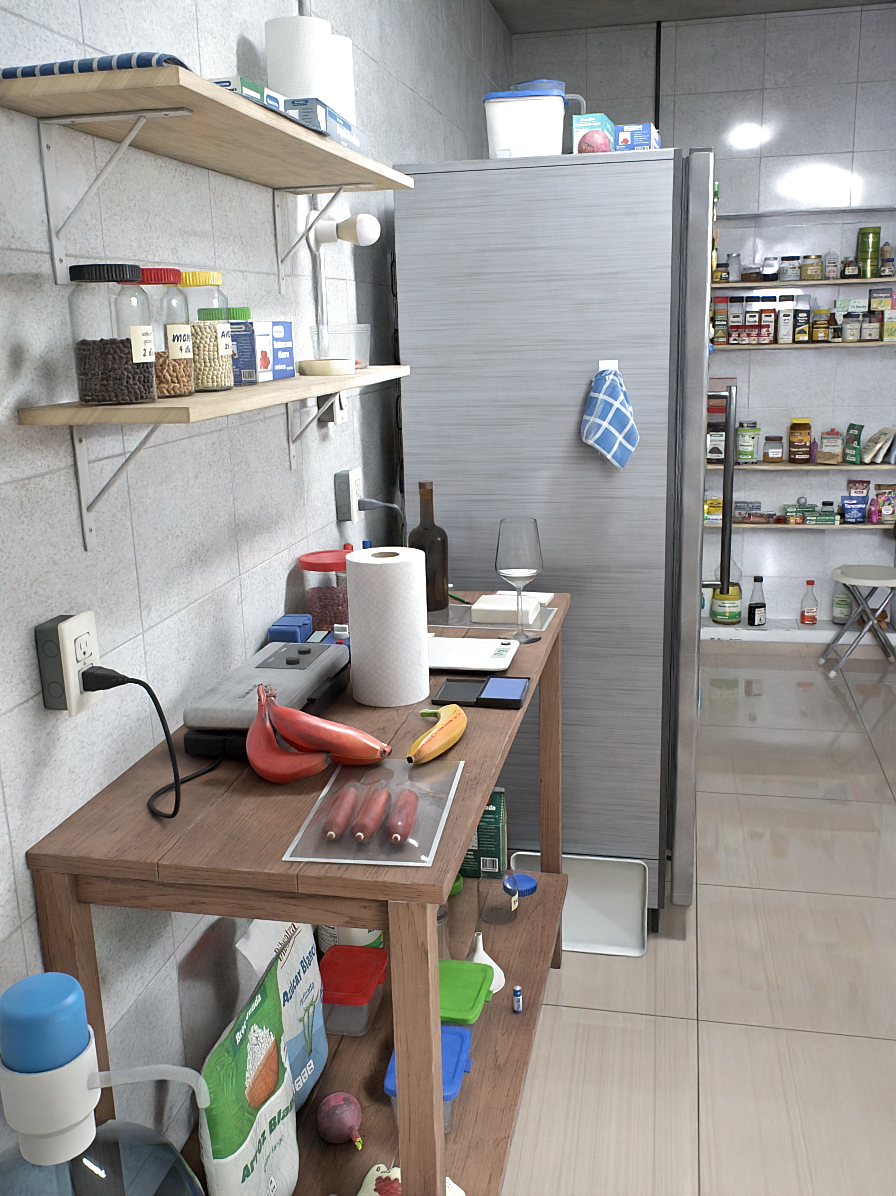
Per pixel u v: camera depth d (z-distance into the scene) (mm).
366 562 1683
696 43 4370
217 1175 1429
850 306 4599
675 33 4378
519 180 2323
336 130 1674
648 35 4399
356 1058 1915
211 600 1776
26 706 1282
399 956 1216
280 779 1439
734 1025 2375
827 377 4755
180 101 1201
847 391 4752
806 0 4127
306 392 1571
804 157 4391
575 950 2663
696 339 2328
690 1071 2234
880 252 4591
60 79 1143
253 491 1937
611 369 2350
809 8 4238
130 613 1517
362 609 1704
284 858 1246
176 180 1619
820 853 3114
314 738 1428
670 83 4425
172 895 1281
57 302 1323
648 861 2648
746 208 4481
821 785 3558
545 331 2389
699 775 3661
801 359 4759
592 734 2597
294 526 2144
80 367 1252
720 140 4439
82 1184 1398
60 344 1332
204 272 1442
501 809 2488
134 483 1519
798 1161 1990
